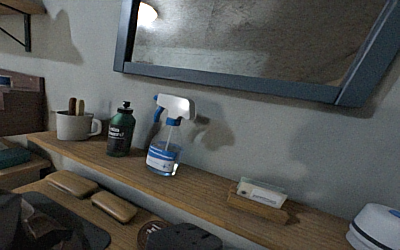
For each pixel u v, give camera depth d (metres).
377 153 0.232
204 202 0.239
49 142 0.344
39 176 0.574
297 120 0.262
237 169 0.317
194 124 0.335
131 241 0.328
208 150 0.334
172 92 0.340
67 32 0.427
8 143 0.649
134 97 0.382
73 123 0.356
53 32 0.448
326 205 0.269
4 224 0.060
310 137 0.260
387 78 0.213
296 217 0.243
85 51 0.415
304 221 0.237
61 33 0.436
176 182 0.279
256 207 0.227
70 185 0.419
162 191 0.247
